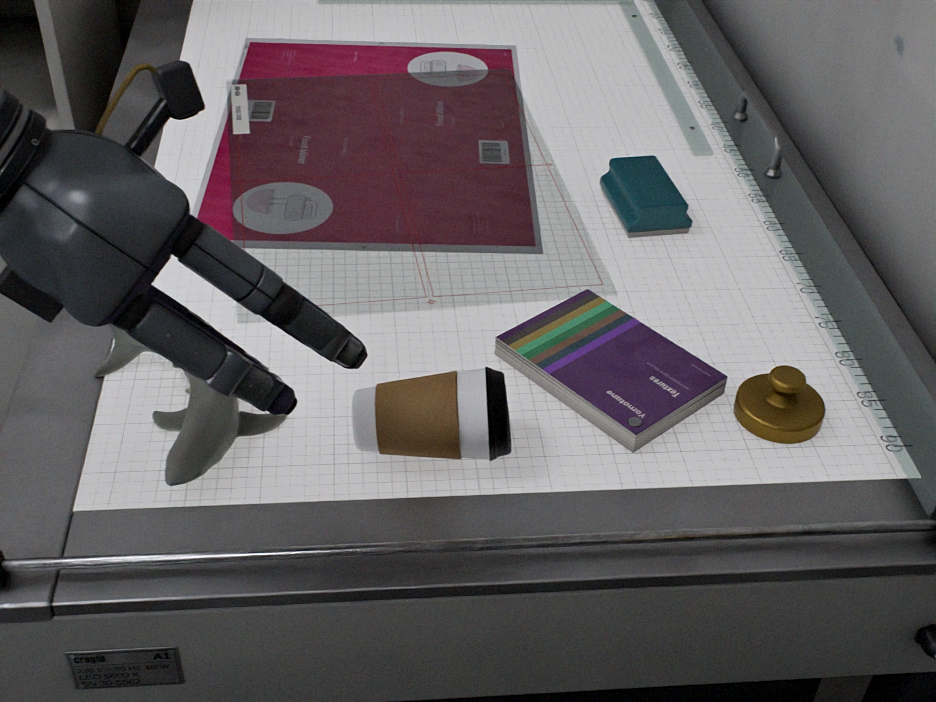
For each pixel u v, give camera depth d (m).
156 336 0.557
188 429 0.775
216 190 1.079
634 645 0.780
